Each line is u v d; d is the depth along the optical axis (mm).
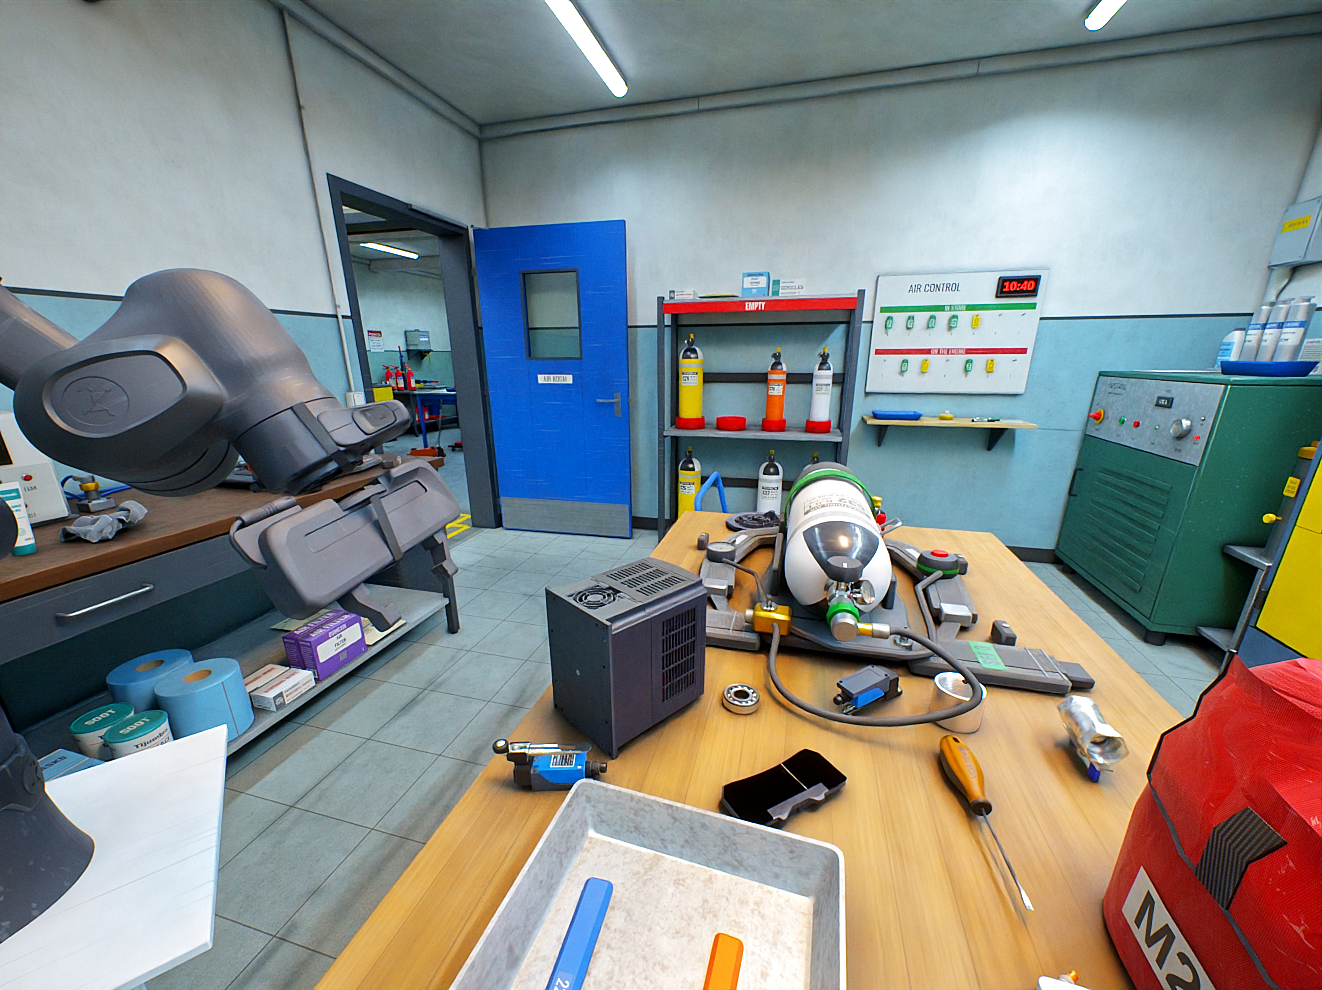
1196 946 313
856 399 3383
